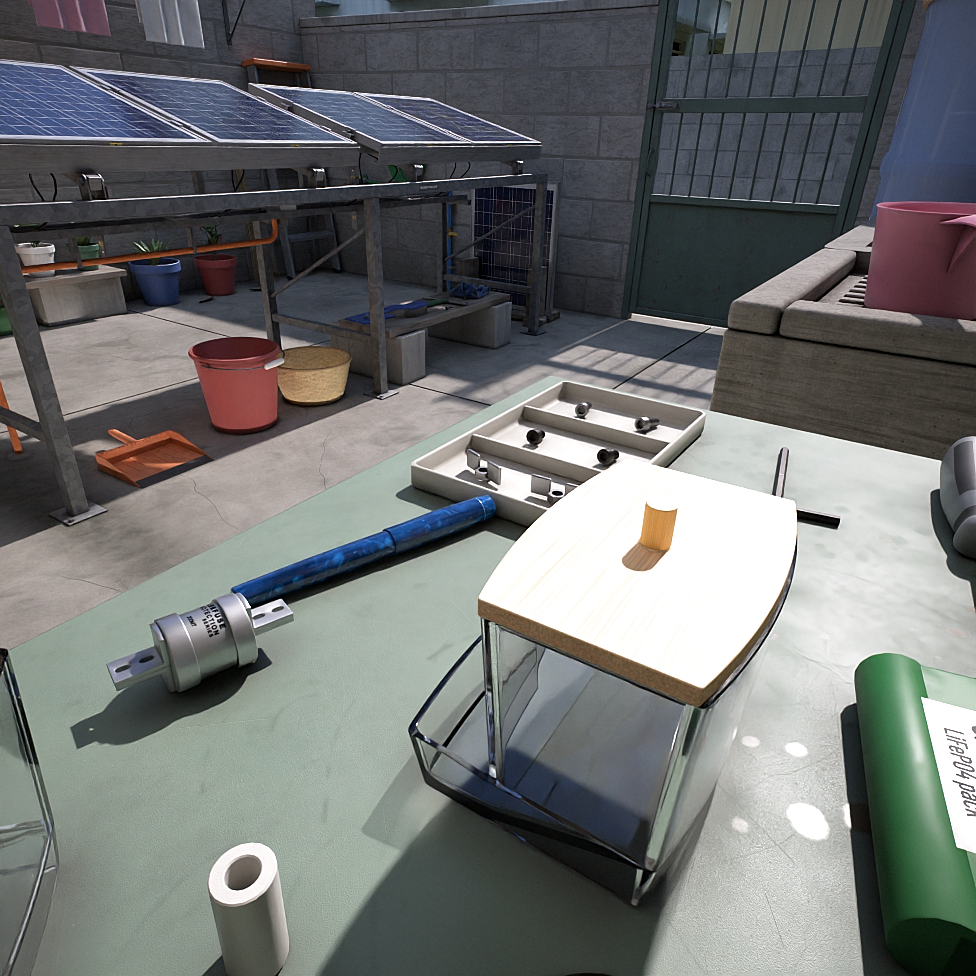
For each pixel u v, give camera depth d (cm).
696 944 19.1
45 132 161.0
